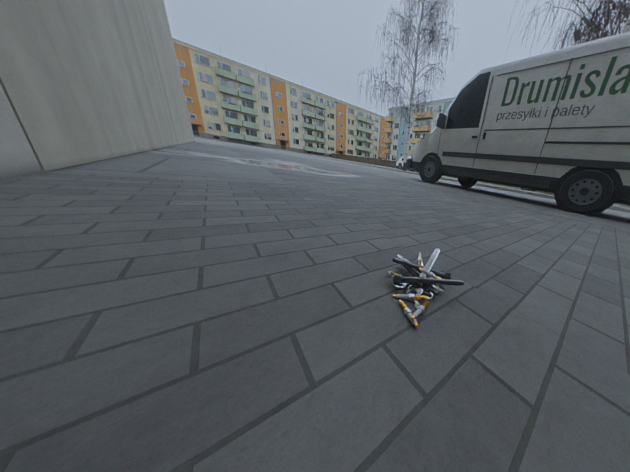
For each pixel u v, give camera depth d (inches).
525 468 7.63
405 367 10.79
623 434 9.26
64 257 15.06
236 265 17.38
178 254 17.65
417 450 7.66
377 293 16.59
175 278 14.69
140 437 6.91
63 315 10.69
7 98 31.92
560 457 8.11
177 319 11.49
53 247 15.99
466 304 16.98
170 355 9.59
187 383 8.61
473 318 15.41
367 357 11.01
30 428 6.73
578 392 10.90
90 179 35.56
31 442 6.45
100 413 7.33
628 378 12.27
